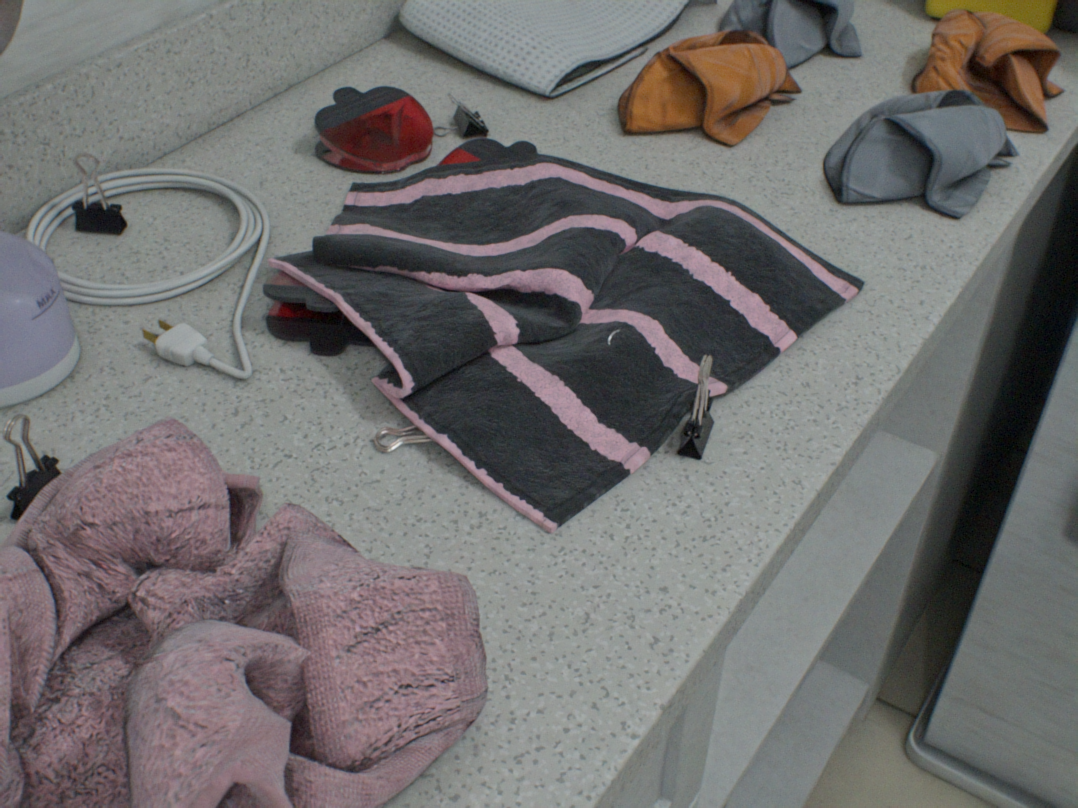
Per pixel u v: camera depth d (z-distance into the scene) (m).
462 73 1.052
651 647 0.587
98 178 0.881
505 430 0.682
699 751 0.731
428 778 0.531
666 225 0.860
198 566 0.566
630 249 0.799
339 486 0.666
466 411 0.687
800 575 1.200
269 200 0.889
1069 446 1.243
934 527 1.507
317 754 0.499
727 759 1.040
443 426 0.683
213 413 0.710
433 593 0.514
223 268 0.810
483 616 0.600
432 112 0.996
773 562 0.642
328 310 0.734
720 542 0.640
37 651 0.514
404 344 0.700
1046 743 1.479
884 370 0.752
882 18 1.159
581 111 1.003
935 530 1.528
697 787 0.766
